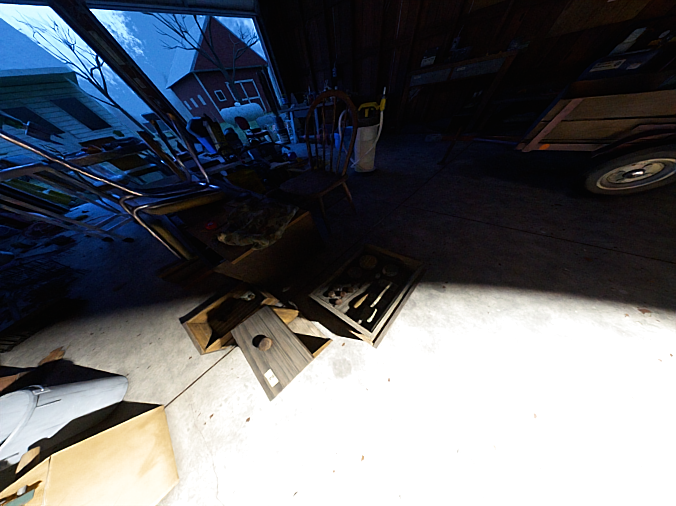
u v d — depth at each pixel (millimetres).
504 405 478
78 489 362
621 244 788
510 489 384
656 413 430
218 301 768
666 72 992
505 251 854
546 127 957
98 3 1807
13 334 854
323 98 729
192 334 653
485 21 1890
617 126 838
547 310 634
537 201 1099
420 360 581
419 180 1562
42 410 468
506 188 1260
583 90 1185
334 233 1170
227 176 1519
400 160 2012
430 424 472
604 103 807
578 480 380
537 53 1839
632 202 970
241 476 454
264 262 715
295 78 3599
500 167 1514
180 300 934
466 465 415
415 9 2083
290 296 848
